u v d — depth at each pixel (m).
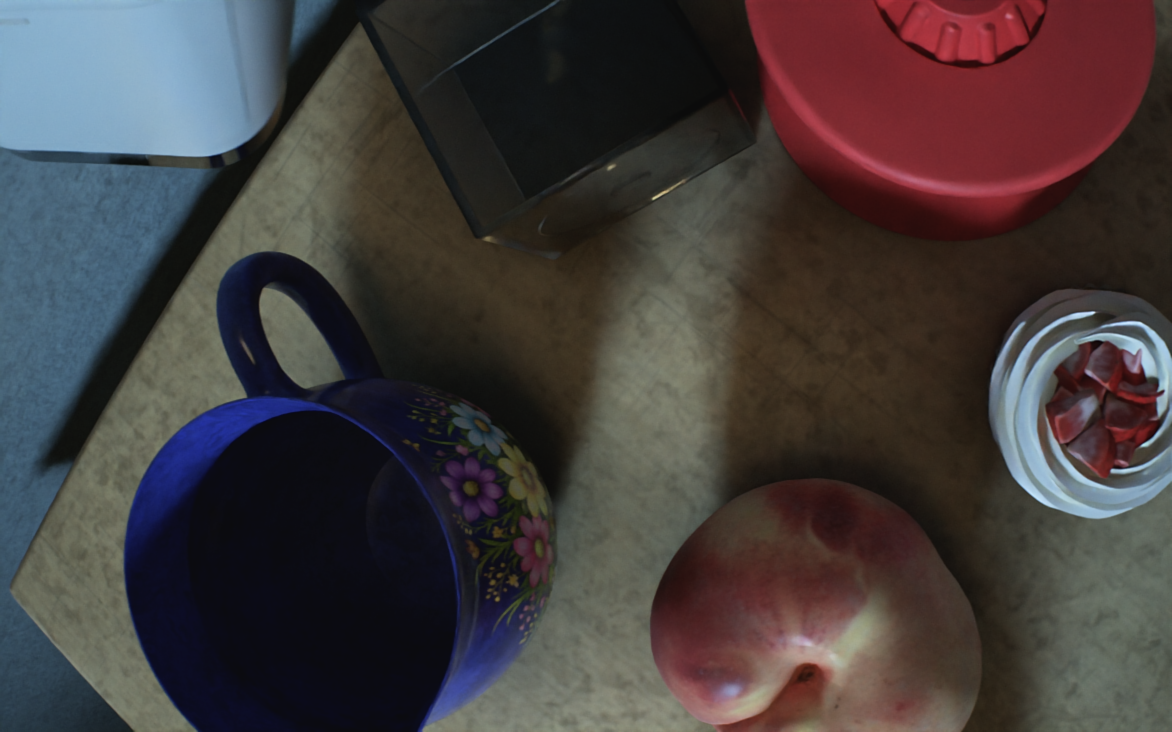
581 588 0.373
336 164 0.392
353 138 0.390
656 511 0.367
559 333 0.373
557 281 0.373
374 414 0.288
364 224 0.390
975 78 0.261
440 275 0.383
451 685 0.282
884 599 0.278
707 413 0.362
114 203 0.393
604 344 0.370
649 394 0.367
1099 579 0.331
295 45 0.424
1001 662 0.340
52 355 0.421
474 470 0.291
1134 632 0.328
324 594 0.370
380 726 0.313
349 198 0.391
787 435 0.356
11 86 0.067
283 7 0.074
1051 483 0.297
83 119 0.081
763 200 0.356
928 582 0.288
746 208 0.358
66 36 0.054
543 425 0.375
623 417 0.369
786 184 0.354
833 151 0.329
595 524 0.372
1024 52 0.258
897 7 0.263
